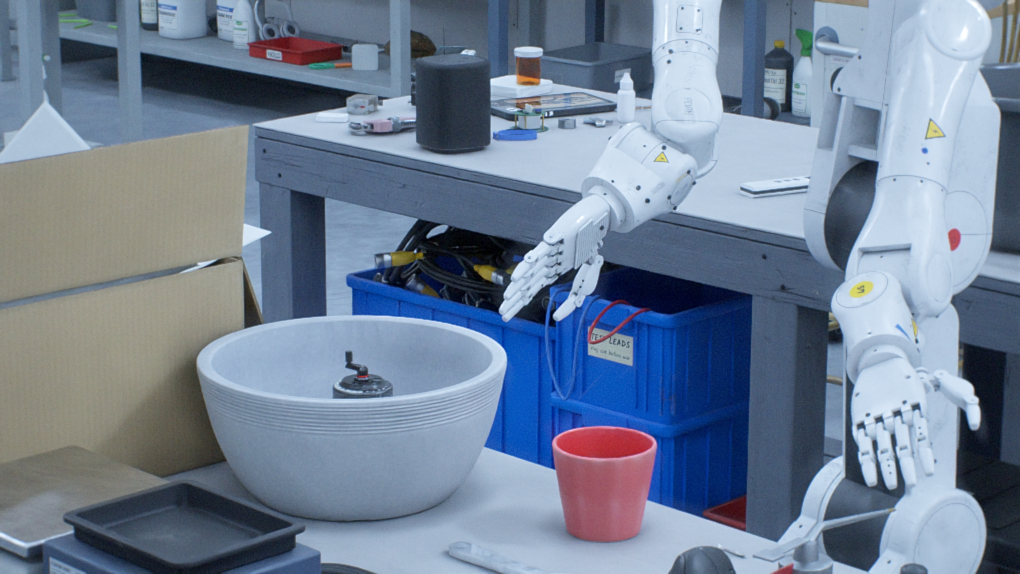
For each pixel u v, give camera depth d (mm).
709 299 4653
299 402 2589
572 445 2667
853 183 3287
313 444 2606
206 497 2415
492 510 2714
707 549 2409
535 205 4302
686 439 4285
